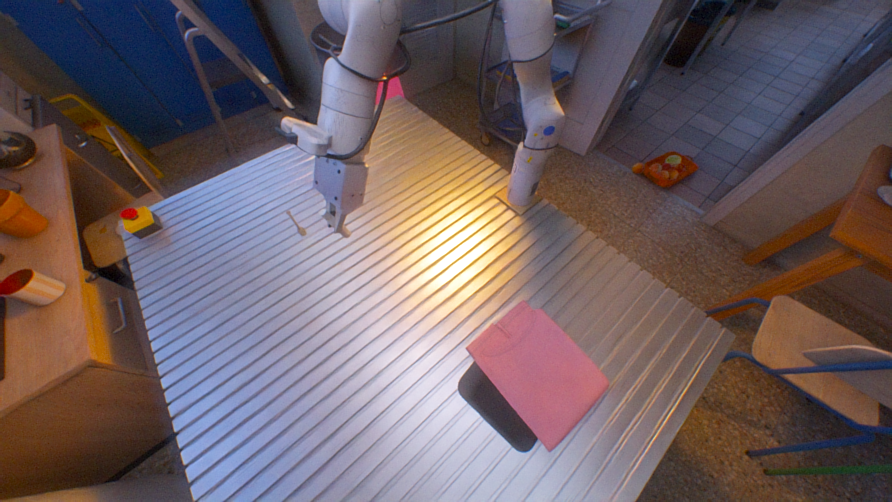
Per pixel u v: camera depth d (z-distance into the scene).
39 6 1.512
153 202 1.426
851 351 0.726
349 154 0.386
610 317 0.746
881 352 0.677
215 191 1.007
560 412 0.617
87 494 0.799
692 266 1.710
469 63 2.692
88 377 0.799
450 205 0.960
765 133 2.396
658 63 2.233
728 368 1.398
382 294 0.787
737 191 1.650
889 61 1.085
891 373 0.695
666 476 1.175
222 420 0.638
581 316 0.748
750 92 2.738
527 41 0.540
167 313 0.763
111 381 0.857
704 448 1.225
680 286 1.640
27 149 1.142
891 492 1.135
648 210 1.948
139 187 1.923
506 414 0.626
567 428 0.601
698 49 2.715
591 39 1.726
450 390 0.656
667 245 1.793
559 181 2.107
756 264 1.712
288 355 0.713
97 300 0.923
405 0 0.367
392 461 0.586
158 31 1.846
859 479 1.159
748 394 1.335
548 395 0.636
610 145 2.325
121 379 0.876
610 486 0.560
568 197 2.020
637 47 1.595
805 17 3.709
